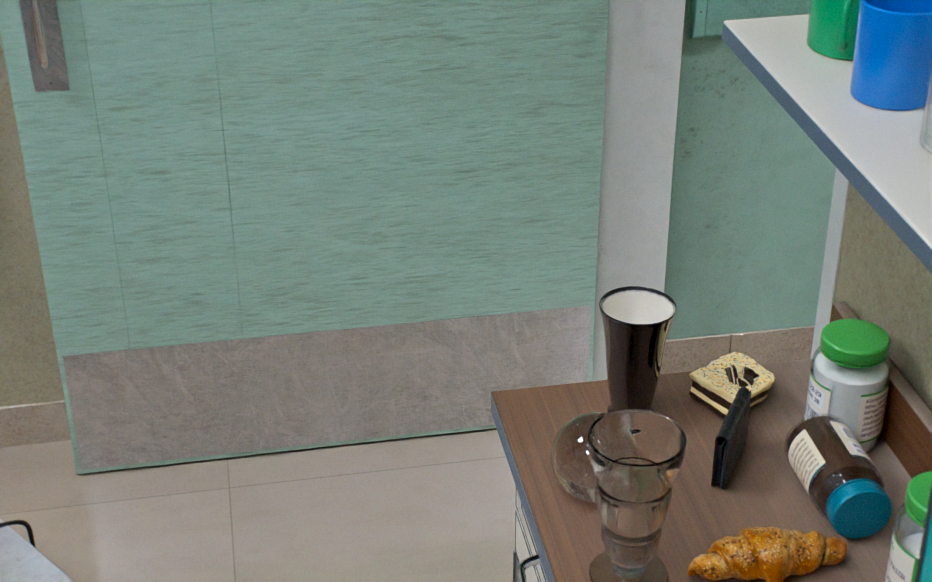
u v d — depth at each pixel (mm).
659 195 3143
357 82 2852
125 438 3155
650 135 3069
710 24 3056
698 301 3415
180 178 2887
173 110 2817
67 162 2832
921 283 1692
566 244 3111
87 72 2753
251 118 2851
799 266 3416
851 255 1873
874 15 1403
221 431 3188
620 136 3058
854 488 1578
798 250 3394
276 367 3134
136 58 2755
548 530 1625
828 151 1396
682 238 3324
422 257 3066
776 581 1531
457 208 3024
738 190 3288
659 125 3061
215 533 3024
